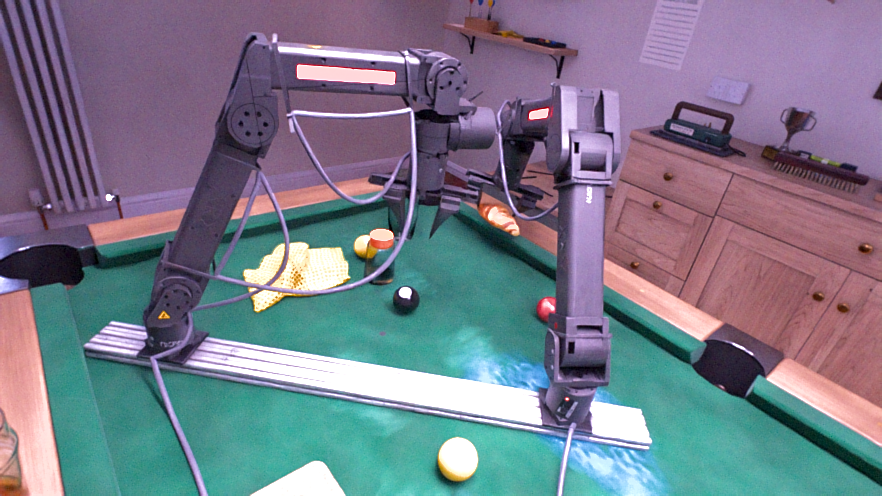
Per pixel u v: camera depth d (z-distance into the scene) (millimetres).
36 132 2027
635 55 2319
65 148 2115
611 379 794
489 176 1018
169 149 2513
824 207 1548
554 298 893
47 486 496
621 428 679
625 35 2334
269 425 639
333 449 619
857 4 1681
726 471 661
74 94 2052
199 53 2401
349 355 771
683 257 1944
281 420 648
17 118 2074
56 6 1890
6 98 2023
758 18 1909
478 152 3305
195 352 708
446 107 643
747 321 1819
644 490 620
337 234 1108
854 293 1541
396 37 3061
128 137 2370
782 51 1875
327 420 657
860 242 1499
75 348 663
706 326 890
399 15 3005
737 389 860
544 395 694
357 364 726
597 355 631
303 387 690
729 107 2062
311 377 693
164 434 609
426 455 627
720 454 686
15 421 556
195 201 599
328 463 601
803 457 699
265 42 534
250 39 588
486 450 645
